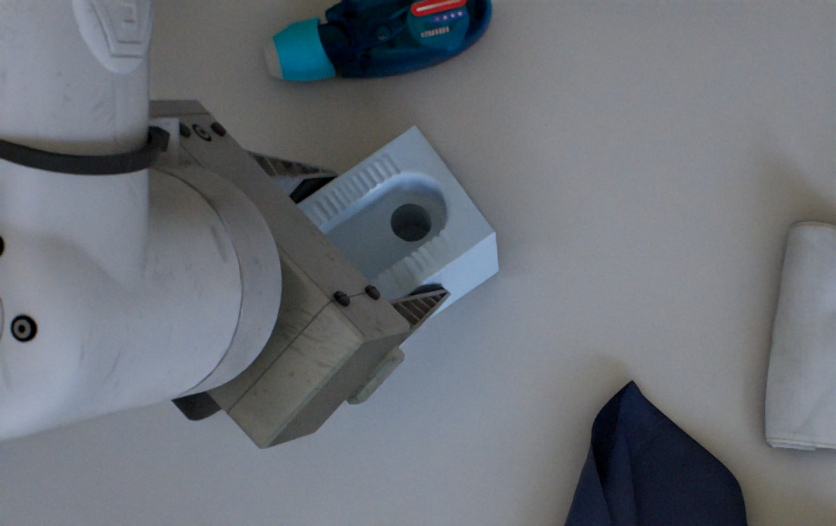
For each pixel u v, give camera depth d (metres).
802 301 0.933
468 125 0.960
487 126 0.960
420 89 0.963
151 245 0.667
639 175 0.957
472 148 0.958
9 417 0.633
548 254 0.950
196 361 0.704
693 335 0.944
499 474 0.931
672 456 0.931
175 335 0.679
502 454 0.933
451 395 0.937
